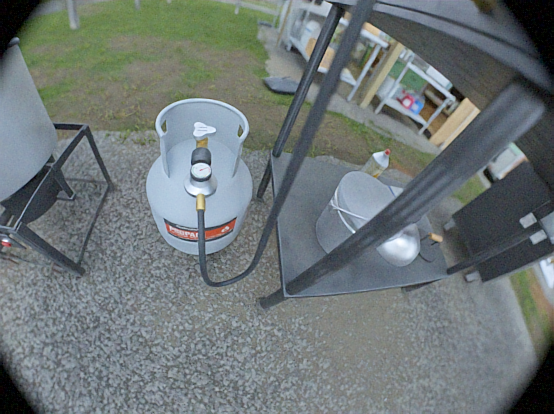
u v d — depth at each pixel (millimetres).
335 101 1969
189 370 471
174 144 488
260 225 830
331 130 1503
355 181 463
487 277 884
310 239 545
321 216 546
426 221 793
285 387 513
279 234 526
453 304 902
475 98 334
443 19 107
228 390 469
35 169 306
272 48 2714
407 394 565
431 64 391
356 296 771
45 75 978
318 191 662
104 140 820
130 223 659
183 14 3263
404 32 216
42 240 328
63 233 540
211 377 478
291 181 213
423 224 770
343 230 444
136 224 665
